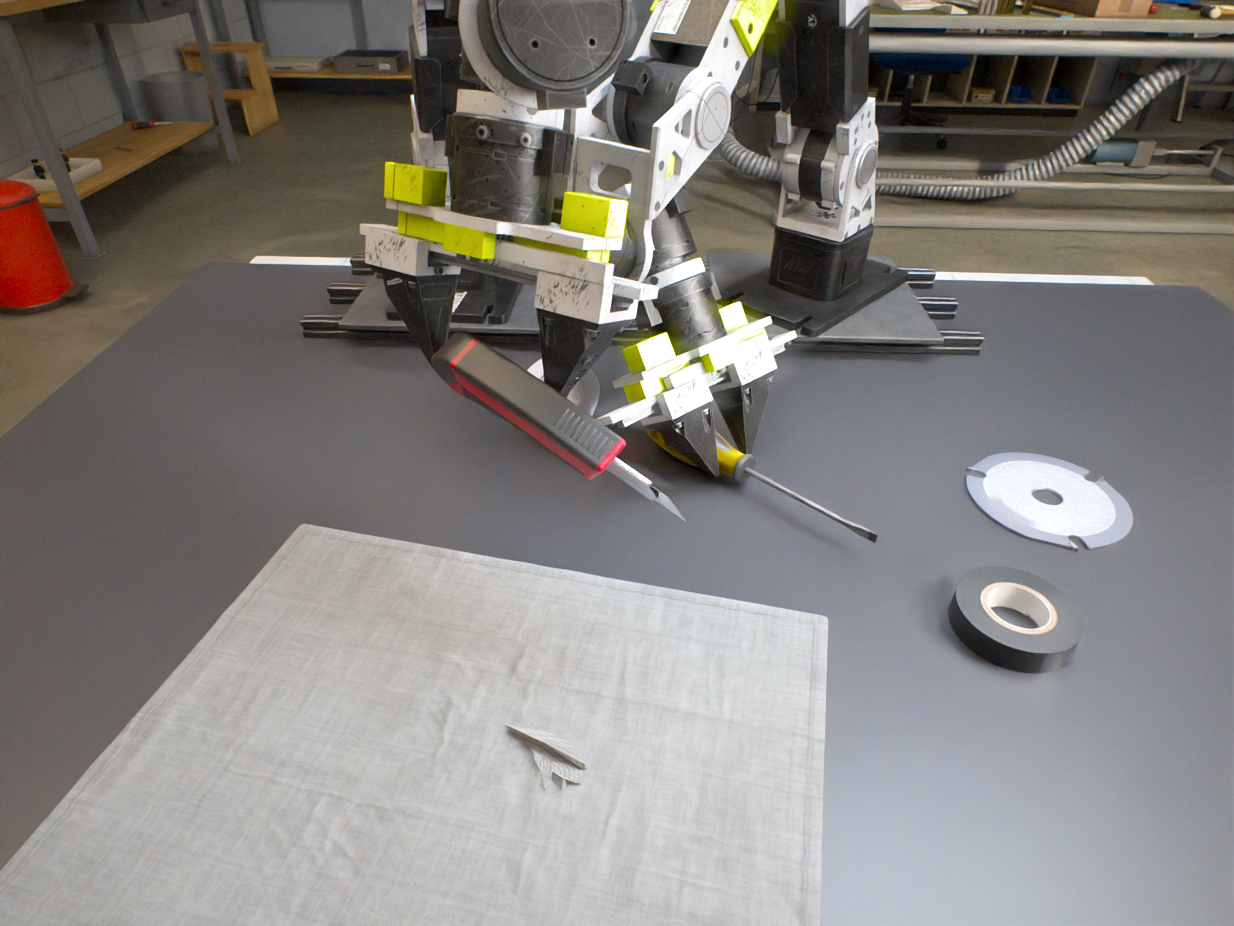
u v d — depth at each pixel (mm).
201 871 387
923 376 792
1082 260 3099
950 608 528
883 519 611
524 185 422
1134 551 584
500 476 651
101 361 801
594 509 617
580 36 333
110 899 376
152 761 435
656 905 376
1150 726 461
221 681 480
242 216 3416
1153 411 742
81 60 3694
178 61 4465
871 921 372
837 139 734
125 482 639
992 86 5179
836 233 805
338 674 485
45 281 2608
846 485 645
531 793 422
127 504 617
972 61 4905
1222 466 672
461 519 606
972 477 651
